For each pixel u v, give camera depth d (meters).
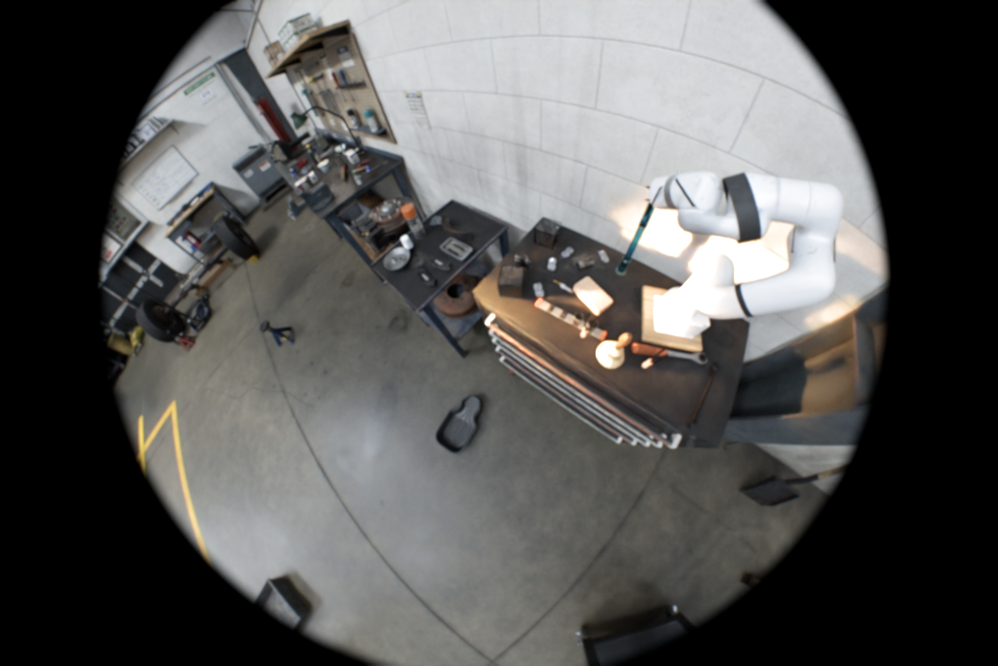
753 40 0.247
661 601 0.713
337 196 1.546
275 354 1.926
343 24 0.855
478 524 1.136
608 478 1.186
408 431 1.482
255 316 2.232
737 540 0.787
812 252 0.240
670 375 0.598
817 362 0.482
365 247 2.193
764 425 0.547
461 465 1.338
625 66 0.478
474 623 0.792
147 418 1.578
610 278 0.797
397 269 1.184
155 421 1.560
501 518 1.144
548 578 0.919
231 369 1.884
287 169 2.182
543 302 0.772
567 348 0.689
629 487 1.135
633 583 0.818
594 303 0.721
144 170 1.882
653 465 1.174
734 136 0.416
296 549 1.025
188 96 1.950
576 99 0.639
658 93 0.476
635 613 0.707
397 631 0.753
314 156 1.918
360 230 1.306
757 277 0.590
